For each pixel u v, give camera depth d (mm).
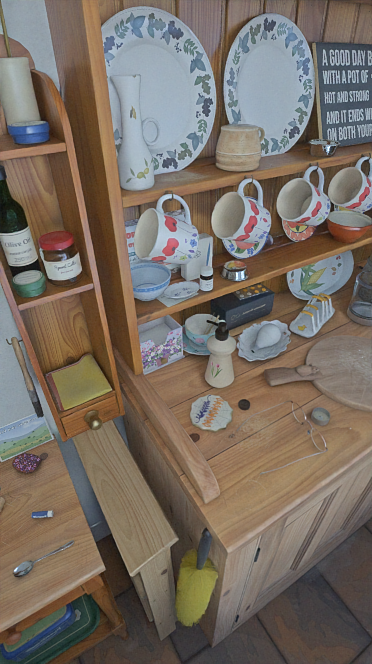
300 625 1263
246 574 831
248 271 877
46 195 677
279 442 739
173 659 1195
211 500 645
